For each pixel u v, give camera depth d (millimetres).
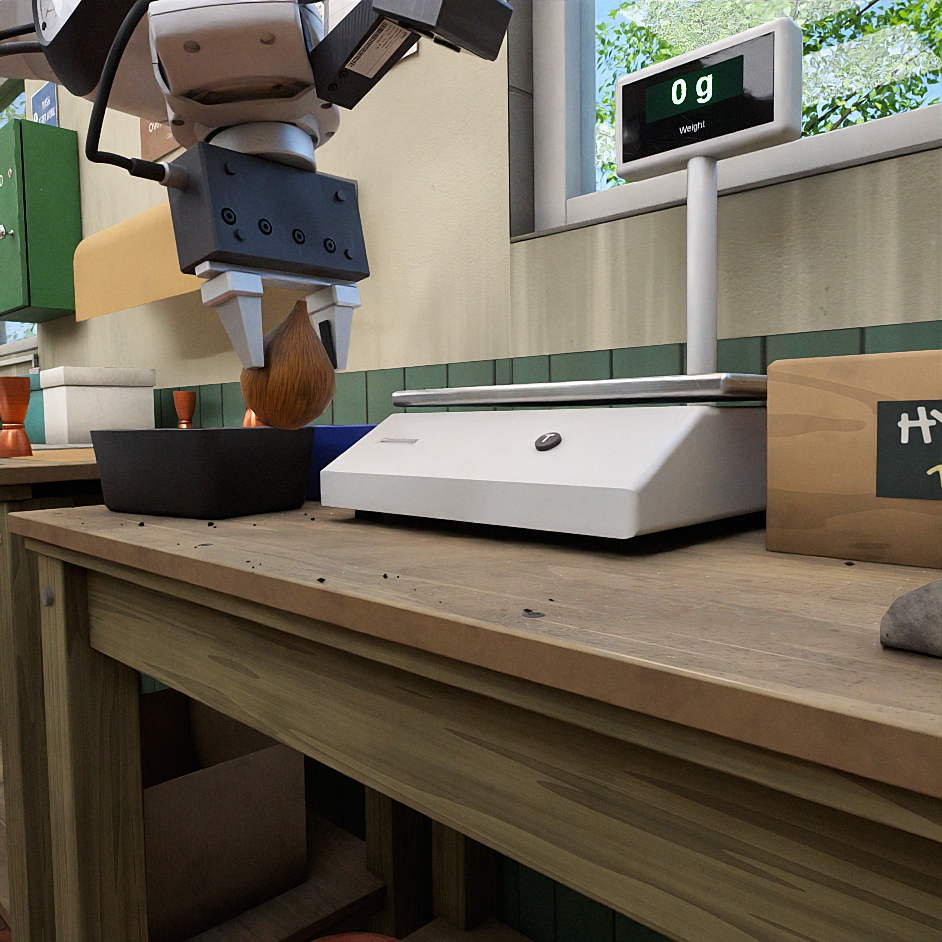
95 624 708
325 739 463
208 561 470
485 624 312
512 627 306
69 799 718
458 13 329
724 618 314
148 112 488
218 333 1630
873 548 426
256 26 345
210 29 343
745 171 882
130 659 657
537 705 307
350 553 483
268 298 1490
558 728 339
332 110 423
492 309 1093
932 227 713
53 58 453
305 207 424
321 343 423
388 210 1235
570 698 296
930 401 403
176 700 1416
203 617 562
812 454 446
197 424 1715
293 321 414
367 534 563
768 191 816
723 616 317
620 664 267
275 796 1152
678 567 422
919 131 760
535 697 308
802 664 255
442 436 607
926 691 229
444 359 1165
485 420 601
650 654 268
